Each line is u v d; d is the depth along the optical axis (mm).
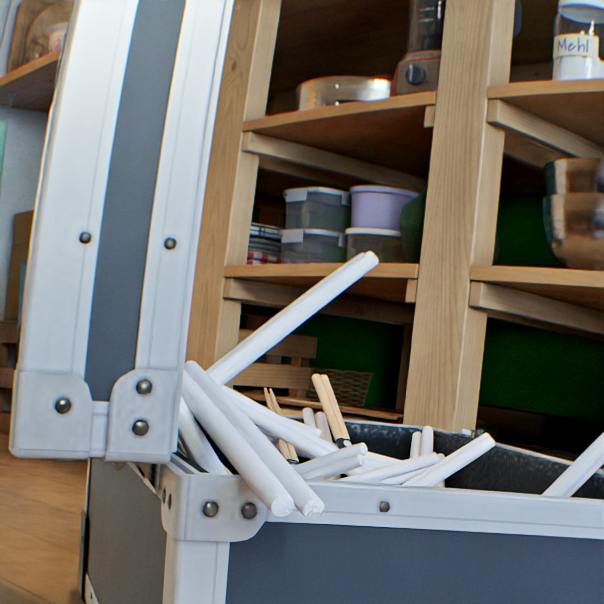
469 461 917
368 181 1787
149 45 419
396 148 1616
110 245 438
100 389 453
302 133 1559
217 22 424
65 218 427
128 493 672
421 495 515
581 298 1318
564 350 1897
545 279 1198
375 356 2240
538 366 1943
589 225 1189
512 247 1956
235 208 1609
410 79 1326
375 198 1544
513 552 541
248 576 497
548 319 1383
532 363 1952
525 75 1845
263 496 451
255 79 1564
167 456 468
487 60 1219
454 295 1301
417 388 1359
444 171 1291
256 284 1655
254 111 1581
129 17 410
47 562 1121
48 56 2018
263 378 1878
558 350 1907
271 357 2387
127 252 442
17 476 1786
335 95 1468
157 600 537
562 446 1805
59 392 444
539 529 541
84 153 422
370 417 1469
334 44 1851
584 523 549
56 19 2379
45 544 1217
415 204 1420
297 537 500
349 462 822
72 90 412
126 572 667
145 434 462
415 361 1357
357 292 1731
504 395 2006
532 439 1777
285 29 1767
